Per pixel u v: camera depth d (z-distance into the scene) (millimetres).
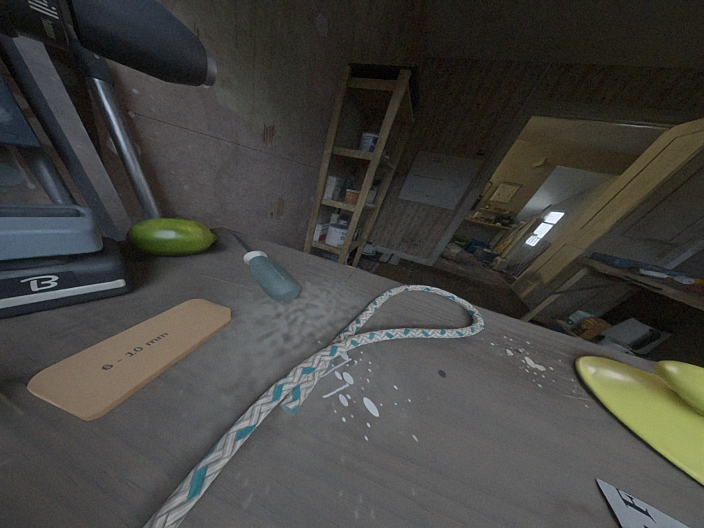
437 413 111
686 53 1155
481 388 132
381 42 939
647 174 1355
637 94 1350
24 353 98
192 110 421
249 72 486
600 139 2384
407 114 987
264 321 151
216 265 214
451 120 1737
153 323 124
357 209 981
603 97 1404
